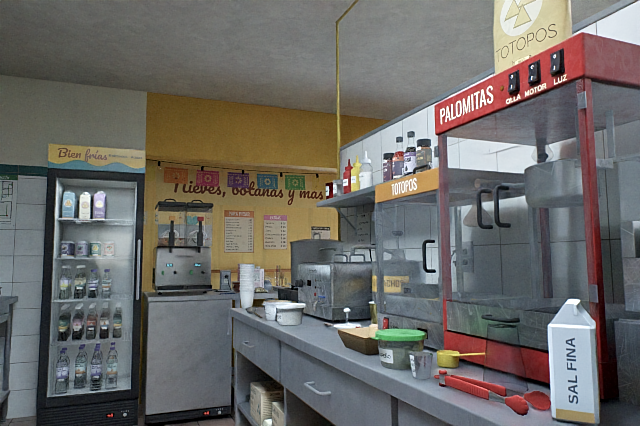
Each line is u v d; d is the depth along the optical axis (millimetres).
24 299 3694
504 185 1032
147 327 3404
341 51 3388
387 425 1071
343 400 1282
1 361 3603
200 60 3524
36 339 3699
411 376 1045
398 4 2770
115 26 3007
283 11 2840
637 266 801
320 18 2924
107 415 3262
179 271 3742
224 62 3563
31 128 3815
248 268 2529
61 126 3896
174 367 3439
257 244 5848
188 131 4271
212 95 4270
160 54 3418
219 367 3555
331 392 1355
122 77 3840
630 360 784
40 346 3150
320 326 1848
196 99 4323
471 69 3724
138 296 3354
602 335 835
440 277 1239
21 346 3659
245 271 2526
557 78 923
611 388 831
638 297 798
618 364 803
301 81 3950
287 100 4416
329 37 3174
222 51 3376
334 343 1467
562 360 749
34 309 3712
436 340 1300
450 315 1203
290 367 1682
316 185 6158
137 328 3376
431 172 1344
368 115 4889
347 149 2805
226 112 4414
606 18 1310
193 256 3791
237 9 2814
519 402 779
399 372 1083
